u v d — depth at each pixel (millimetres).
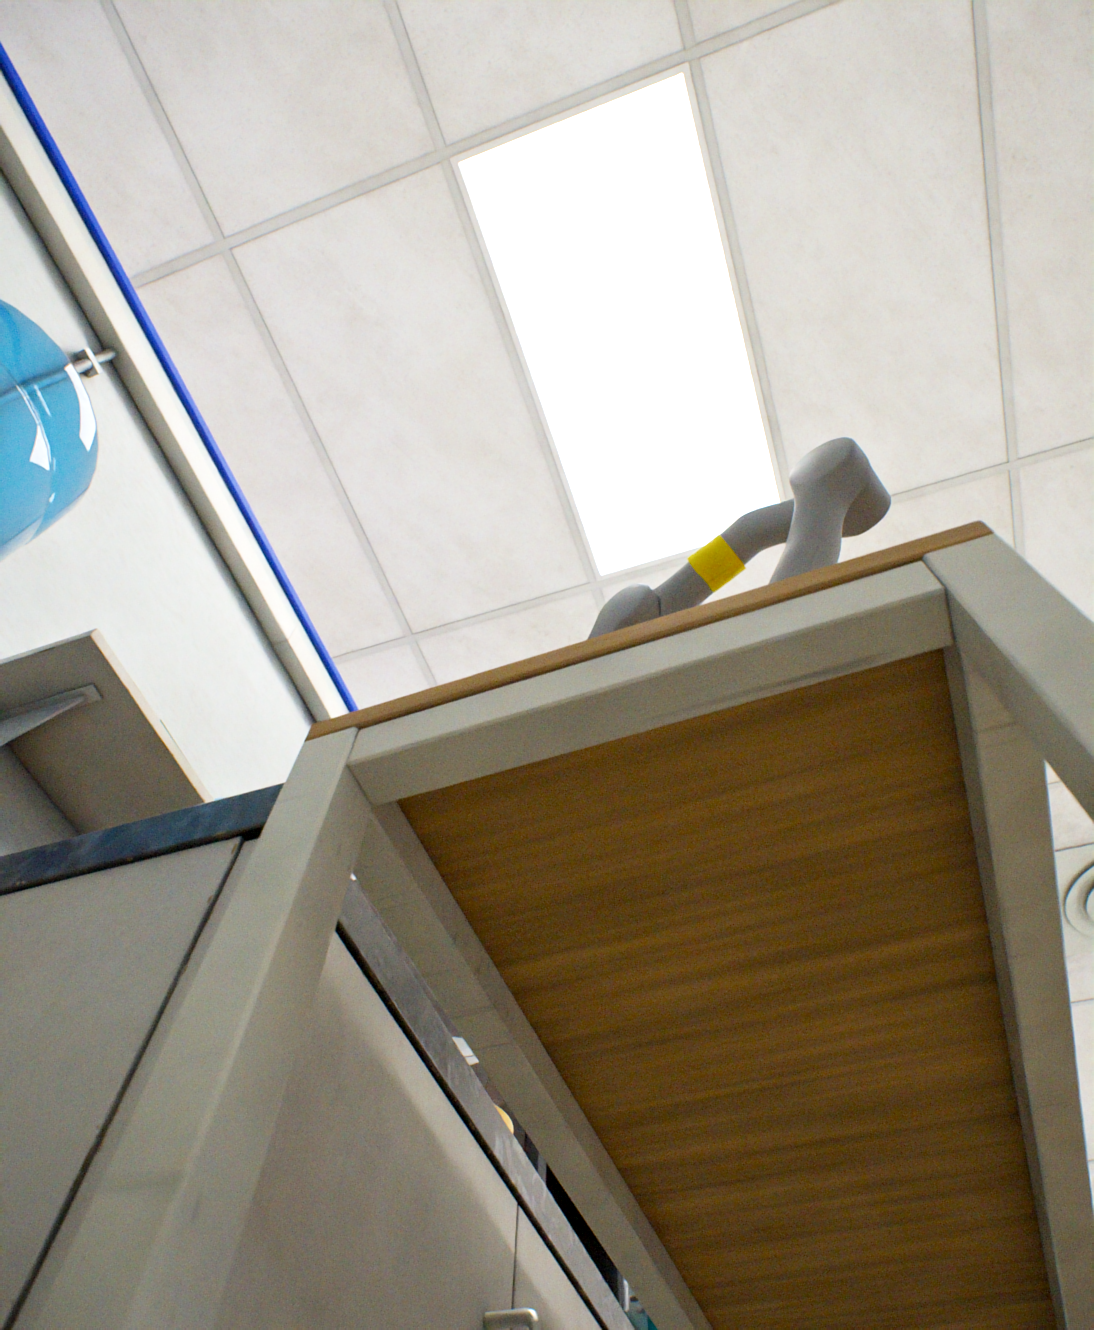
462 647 2729
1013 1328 723
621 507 2462
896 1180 617
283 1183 399
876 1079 557
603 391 2296
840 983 511
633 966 510
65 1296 219
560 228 2097
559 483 2436
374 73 1952
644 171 2026
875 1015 525
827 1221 649
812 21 1870
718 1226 660
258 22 1911
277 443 2412
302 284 2193
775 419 2317
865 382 2260
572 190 2053
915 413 2295
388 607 2666
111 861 494
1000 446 2331
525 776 440
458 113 1986
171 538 1539
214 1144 251
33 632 1161
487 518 2503
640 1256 628
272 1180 392
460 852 469
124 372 1509
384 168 2050
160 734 1052
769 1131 592
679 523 2480
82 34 1936
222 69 1959
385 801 413
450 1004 488
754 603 386
